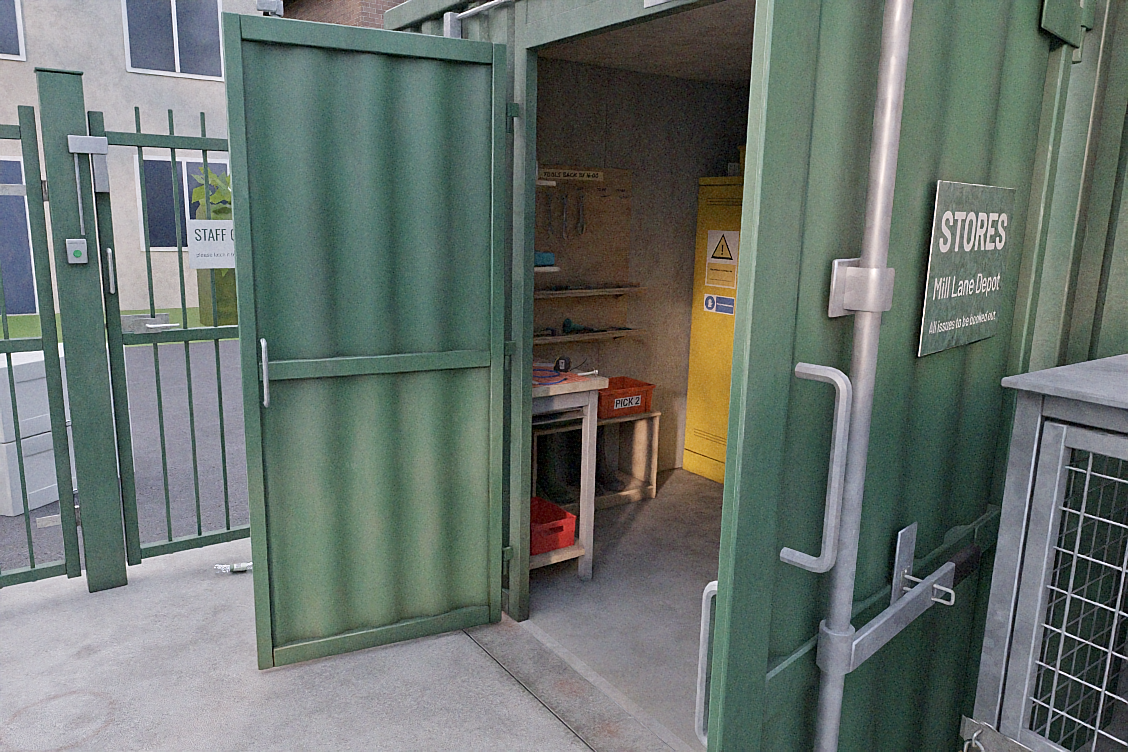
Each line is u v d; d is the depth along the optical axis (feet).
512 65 9.195
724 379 15.272
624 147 14.294
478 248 9.111
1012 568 3.226
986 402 4.215
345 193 8.421
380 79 8.310
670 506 14.330
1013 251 4.141
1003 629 3.280
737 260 14.722
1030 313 4.435
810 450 2.879
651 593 11.044
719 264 15.098
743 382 2.406
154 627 9.877
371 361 8.767
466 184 8.946
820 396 2.868
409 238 8.793
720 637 2.785
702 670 3.114
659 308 15.442
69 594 10.650
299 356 8.538
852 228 2.840
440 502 9.490
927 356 3.653
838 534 2.658
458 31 9.926
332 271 8.497
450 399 9.342
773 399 2.530
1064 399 3.007
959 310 3.619
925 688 4.241
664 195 15.018
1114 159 4.398
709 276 15.341
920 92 3.060
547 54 12.783
